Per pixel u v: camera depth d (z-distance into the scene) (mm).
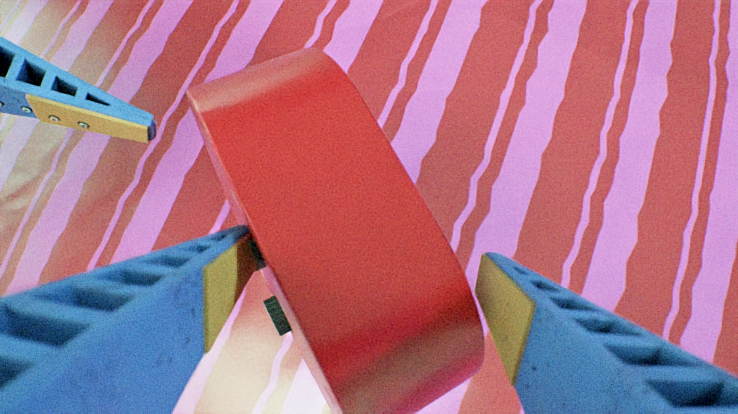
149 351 56
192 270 70
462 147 275
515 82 285
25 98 111
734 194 259
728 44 287
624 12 296
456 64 290
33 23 323
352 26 302
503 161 272
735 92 275
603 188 264
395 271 92
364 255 92
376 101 286
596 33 291
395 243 93
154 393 58
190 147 284
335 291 88
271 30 304
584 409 55
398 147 277
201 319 76
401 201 97
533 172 269
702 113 273
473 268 256
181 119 290
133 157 285
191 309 71
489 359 243
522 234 260
